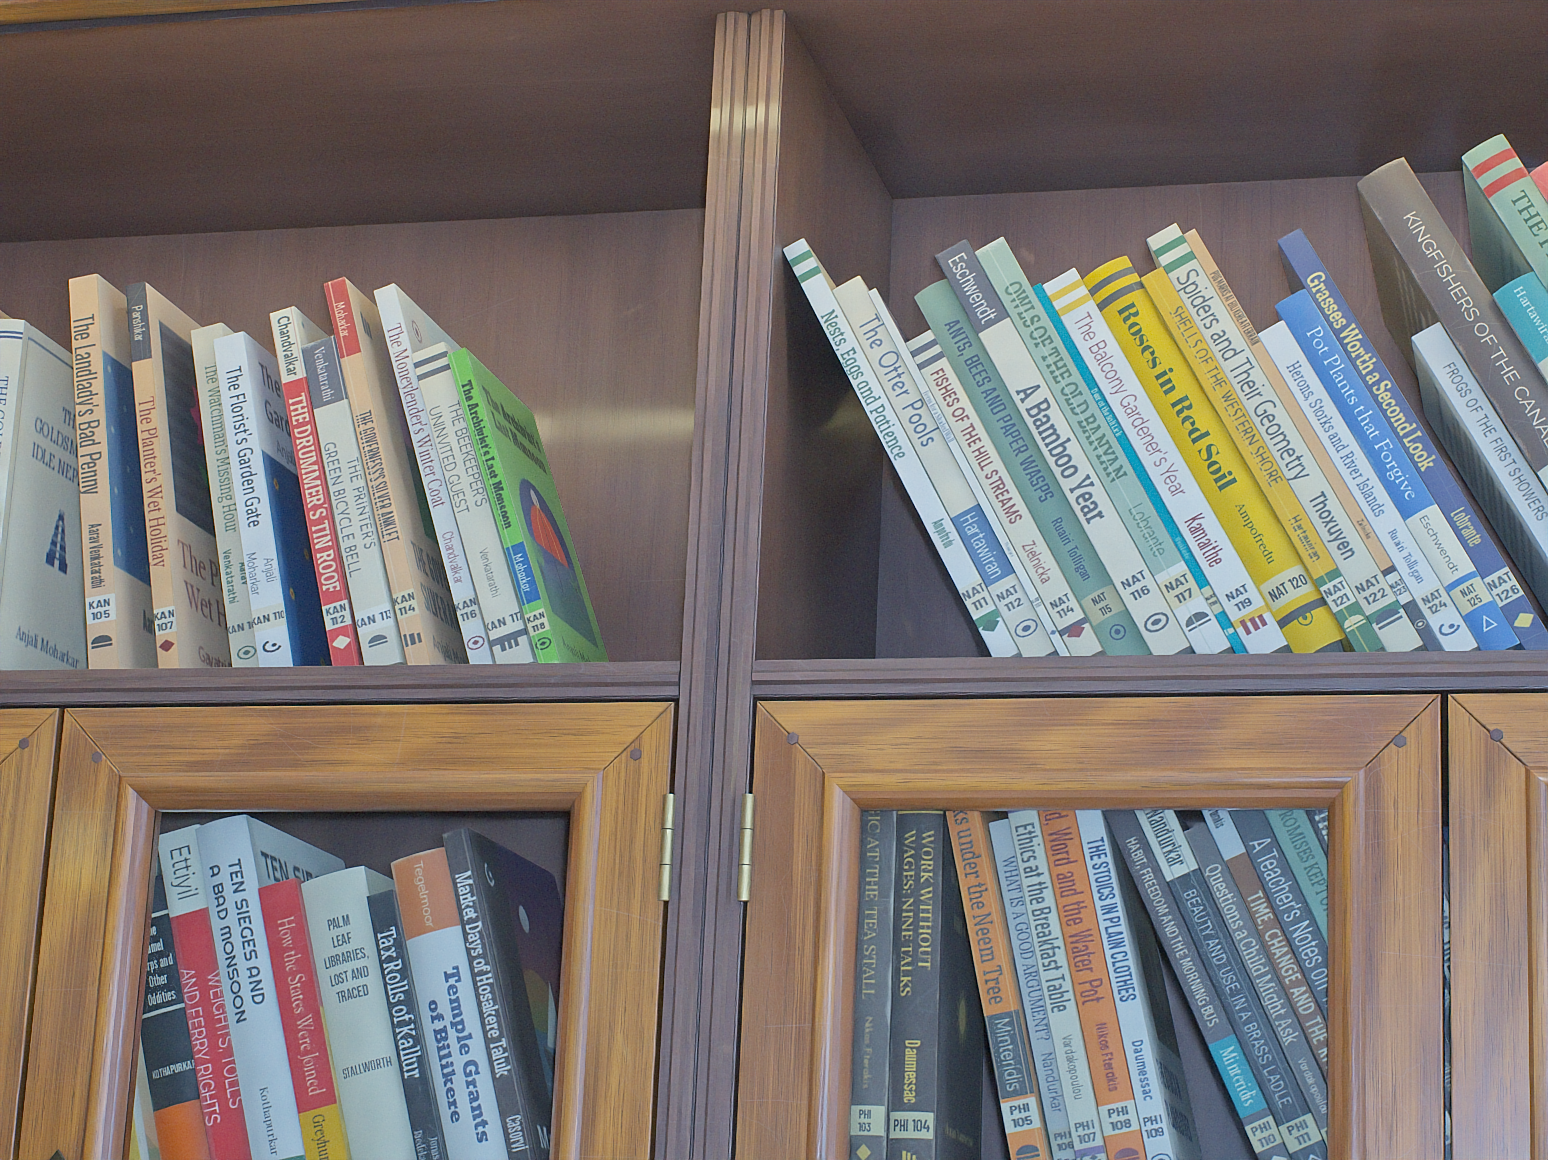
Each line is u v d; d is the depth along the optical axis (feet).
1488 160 4.899
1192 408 4.911
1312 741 4.680
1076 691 4.790
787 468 5.149
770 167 5.125
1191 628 4.828
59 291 6.362
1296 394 4.891
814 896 4.801
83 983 5.053
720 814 4.866
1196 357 4.928
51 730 5.181
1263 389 4.903
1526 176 4.887
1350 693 4.707
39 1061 5.037
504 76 5.504
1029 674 4.802
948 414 5.011
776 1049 4.755
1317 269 4.937
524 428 5.464
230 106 5.687
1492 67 5.287
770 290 5.076
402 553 5.172
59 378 5.590
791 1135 4.716
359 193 6.071
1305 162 5.717
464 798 4.983
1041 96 5.485
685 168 5.875
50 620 5.537
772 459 5.055
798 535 5.212
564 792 4.942
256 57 5.473
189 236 6.322
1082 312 5.001
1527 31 5.147
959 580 4.929
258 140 5.836
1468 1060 4.510
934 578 5.766
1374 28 5.161
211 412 5.402
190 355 5.581
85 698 5.181
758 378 5.036
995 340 5.023
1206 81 5.393
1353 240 5.739
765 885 4.824
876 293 5.088
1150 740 4.739
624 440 5.983
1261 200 5.800
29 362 5.484
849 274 5.610
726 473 5.015
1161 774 4.714
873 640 5.742
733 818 4.859
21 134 5.859
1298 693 4.722
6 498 5.393
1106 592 4.927
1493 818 4.588
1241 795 4.689
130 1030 5.034
